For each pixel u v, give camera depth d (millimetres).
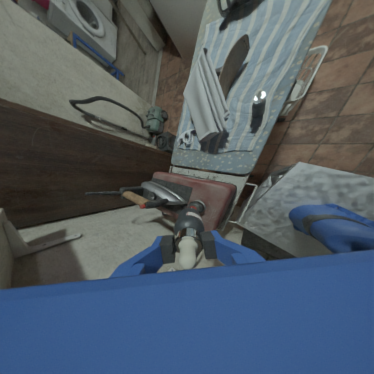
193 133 439
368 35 639
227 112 280
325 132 773
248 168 343
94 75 1062
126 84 2071
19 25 719
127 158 578
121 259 327
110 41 2005
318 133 791
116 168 553
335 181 359
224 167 386
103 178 522
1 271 191
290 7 255
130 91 1345
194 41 1090
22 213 365
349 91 697
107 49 2013
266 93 297
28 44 764
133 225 512
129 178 633
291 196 426
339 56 703
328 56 728
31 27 751
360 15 646
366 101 667
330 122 755
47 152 358
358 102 684
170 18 973
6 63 731
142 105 1519
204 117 314
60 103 966
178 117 1481
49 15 1608
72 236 371
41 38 792
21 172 333
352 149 716
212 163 409
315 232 285
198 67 268
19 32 727
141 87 1836
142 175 698
